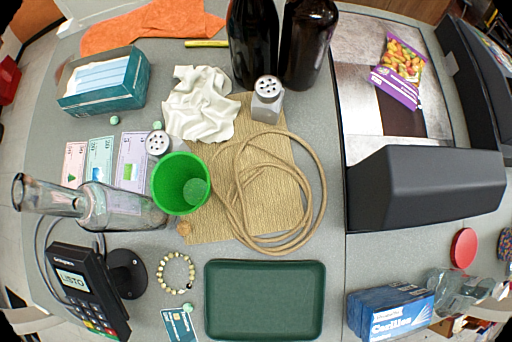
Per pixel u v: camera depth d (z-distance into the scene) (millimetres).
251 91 471
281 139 454
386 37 507
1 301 1020
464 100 461
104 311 272
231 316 398
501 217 424
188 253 423
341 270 416
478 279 361
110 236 426
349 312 385
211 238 423
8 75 1333
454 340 1170
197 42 484
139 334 390
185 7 516
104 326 281
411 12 1515
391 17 523
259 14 296
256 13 294
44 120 474
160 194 350
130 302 403
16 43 1456
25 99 1560
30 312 331
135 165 450
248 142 445
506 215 425
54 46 1662
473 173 279
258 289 408
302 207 432
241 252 423
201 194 430
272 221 428
